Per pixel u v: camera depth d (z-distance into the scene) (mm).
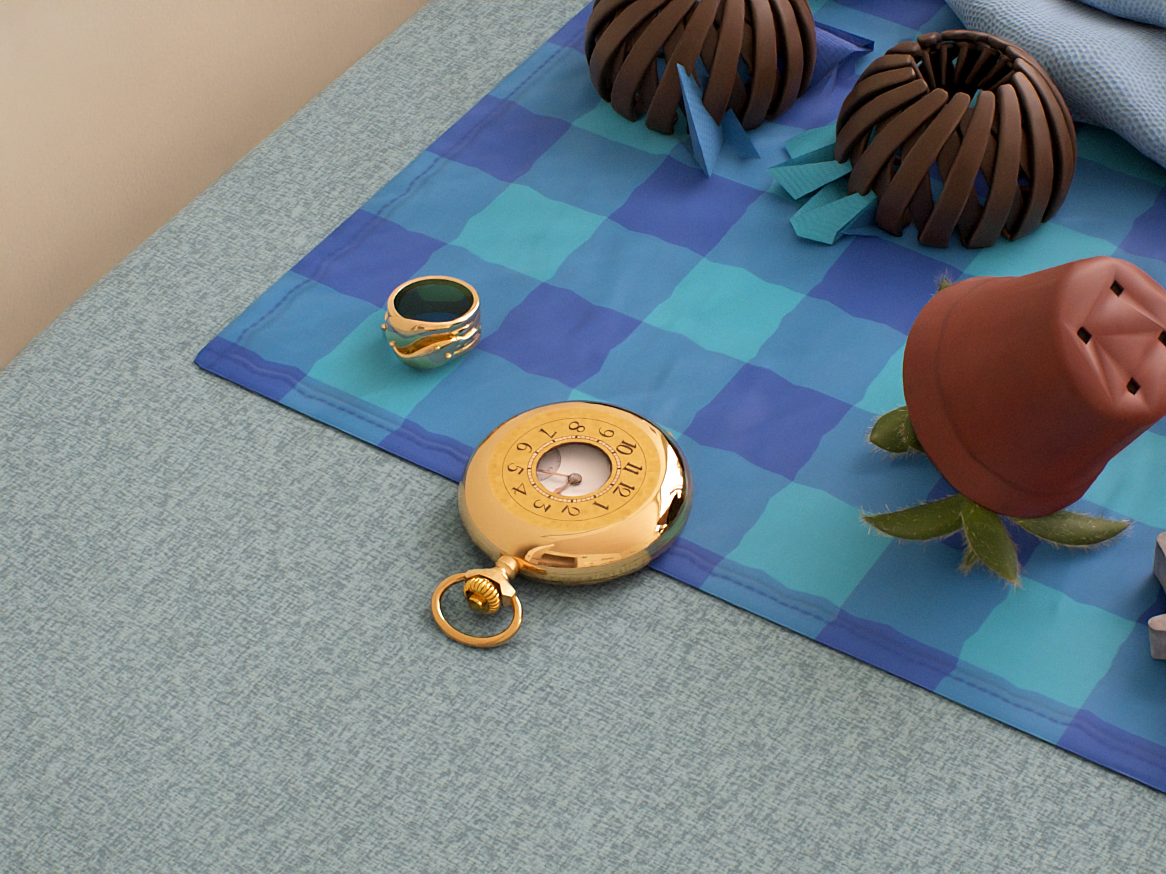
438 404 625
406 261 664
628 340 639
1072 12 708
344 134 704
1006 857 524
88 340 647
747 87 711
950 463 566
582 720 554
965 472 565
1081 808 532
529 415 602
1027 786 537
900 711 553
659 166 688
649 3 684
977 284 575
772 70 686
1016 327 547
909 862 524
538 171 688
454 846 531
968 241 657
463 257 664
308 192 687
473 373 633
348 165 694
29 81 697
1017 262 656
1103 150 689
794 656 565
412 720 556
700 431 616
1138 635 565
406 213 678
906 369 571
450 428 619
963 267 655
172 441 620
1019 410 548
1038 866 522
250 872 528
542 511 580
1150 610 570
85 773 547
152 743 553
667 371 631
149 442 620
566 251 664
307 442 618
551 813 537
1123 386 541
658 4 683
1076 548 584
